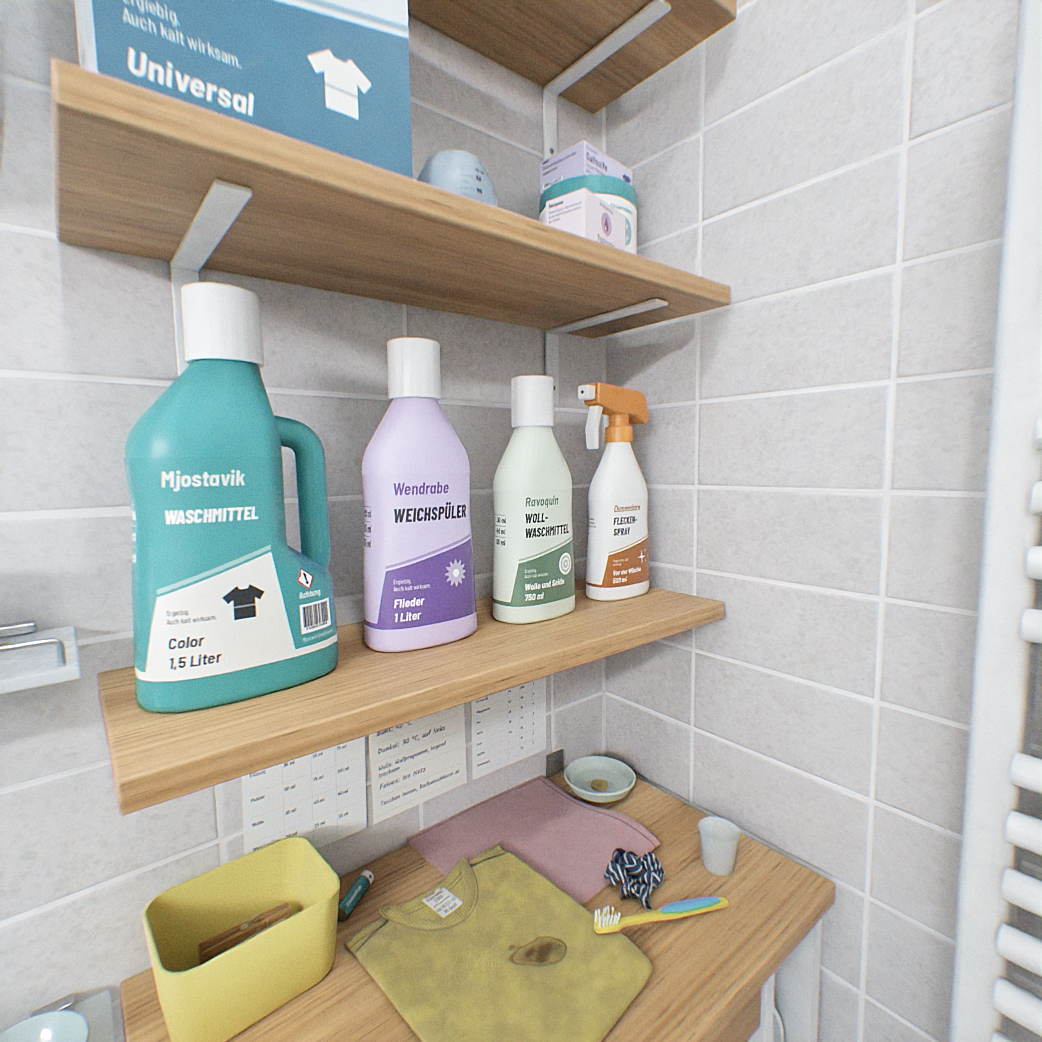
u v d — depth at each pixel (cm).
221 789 50.4
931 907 51.5
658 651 73.6
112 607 44.4
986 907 40.8
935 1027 52.0
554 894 52.9
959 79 45.7
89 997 45.2
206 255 42.6
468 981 44.6
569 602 58.4
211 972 39.4
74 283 41.6
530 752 73.2
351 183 33.9
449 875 56.3
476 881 55.4
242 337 37.7
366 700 37.9
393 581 46.5
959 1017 42.6
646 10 55.4
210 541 36.2
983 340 45.7
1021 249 36.8
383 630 46.9
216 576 36.5
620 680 79.1
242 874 49.7
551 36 59.1
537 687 73.2
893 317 50.5
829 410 55.2
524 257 45.2
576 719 78.6
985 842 40.6
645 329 71.5
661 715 74.1
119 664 45.0
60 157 29.7
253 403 37.9
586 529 77.3
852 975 57.5
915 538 50.4
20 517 40.7
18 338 39.9
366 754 59.0
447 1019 41.2
